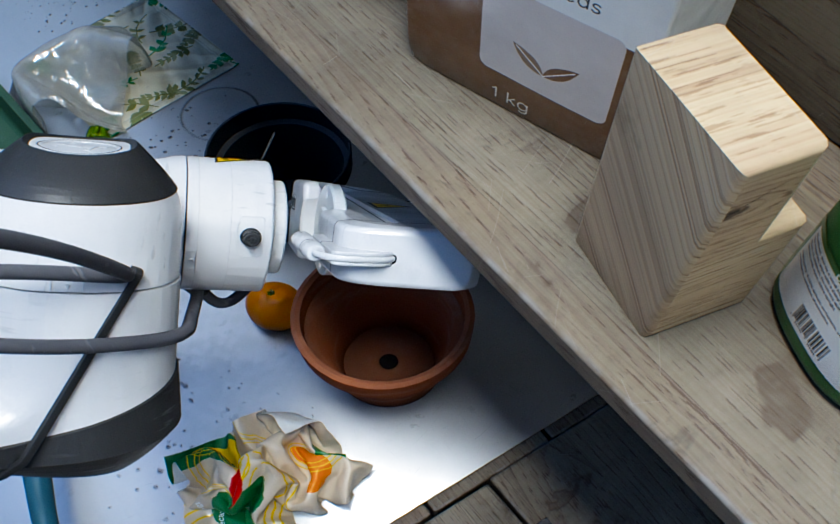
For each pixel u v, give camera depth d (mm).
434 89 437
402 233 462
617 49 346
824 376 344
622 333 371
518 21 369
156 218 404
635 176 311
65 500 737
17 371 395
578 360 371
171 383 440
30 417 396
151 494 739
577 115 397
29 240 286
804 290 340
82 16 1015
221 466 703
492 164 414
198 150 915
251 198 496
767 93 263
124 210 390
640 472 744
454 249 468
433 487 740
